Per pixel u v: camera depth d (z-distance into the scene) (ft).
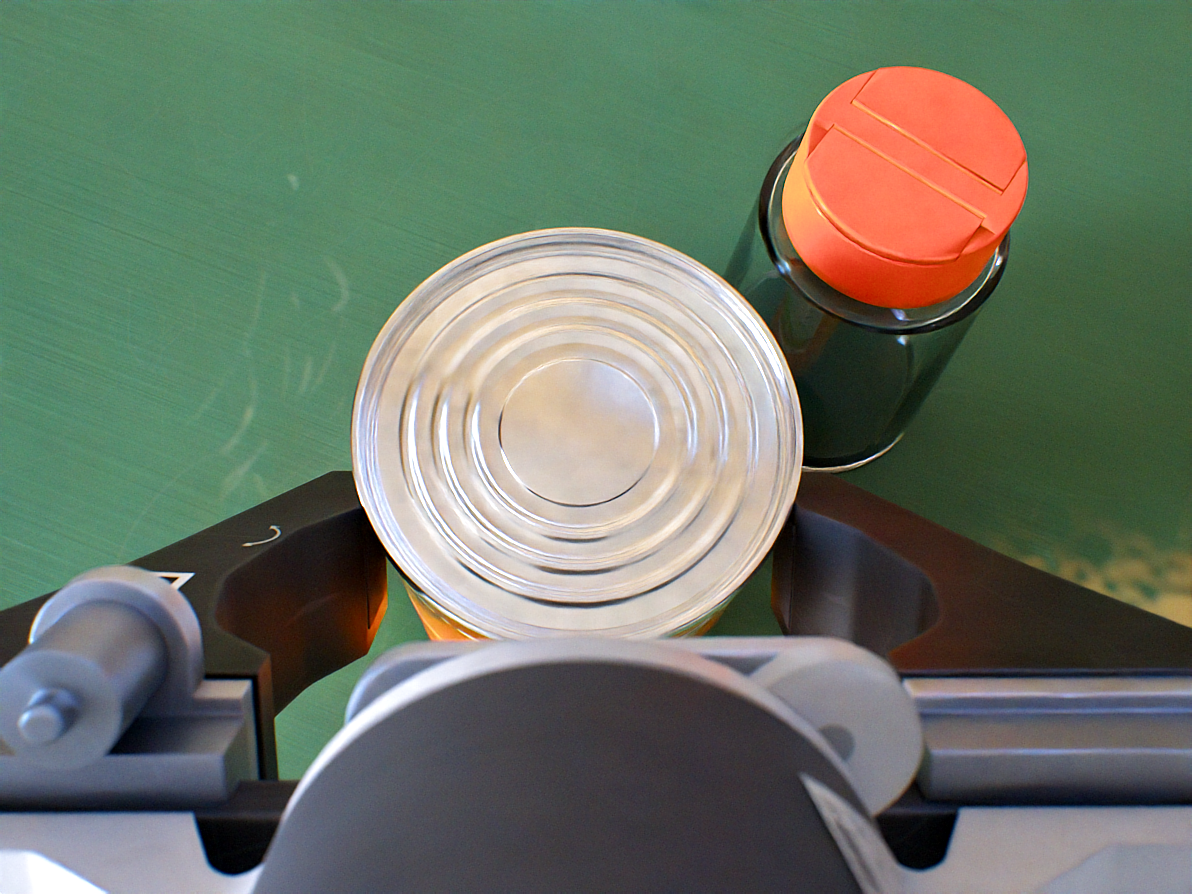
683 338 0.638
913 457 0.996
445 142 1.088
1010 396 1.023
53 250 1.023
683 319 0.641
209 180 1.058
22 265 1.016
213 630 0.430
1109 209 1.103
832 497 0.601
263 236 1.040
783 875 0.223
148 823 0.350
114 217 1.039
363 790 0.261
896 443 1.000
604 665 0.292
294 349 1.001
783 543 0.622
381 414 0.611
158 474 0.952
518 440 0.609
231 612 0.488
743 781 0.253
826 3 1.177
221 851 0.360
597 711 0.268
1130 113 1.147
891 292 0.731
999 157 0.722
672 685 0.287
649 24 1.154
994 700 0.390
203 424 0.970
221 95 1.094
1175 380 1.038
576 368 0.626
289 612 0.540
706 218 1.074
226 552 0.511
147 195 1.049
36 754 0.342
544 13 1.152
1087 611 0.454
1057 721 0.385
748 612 0.937
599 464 0.606
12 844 0.339
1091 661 0.410
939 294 0.740
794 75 1.141
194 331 1.001
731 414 0.623
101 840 0.341
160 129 1.076
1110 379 1.035
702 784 0.244
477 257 0.639
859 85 0.736
